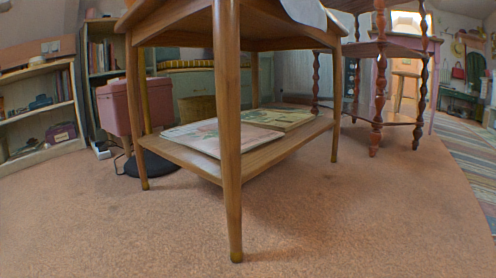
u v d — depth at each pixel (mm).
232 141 269
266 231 429
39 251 281
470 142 910
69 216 432
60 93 901
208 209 513
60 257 290
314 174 675
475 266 172
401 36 1035
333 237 389
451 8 1657
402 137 1054
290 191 583
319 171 694
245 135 486
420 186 521
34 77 808
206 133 513
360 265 303
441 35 2161
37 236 323
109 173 708
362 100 1684
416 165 672
